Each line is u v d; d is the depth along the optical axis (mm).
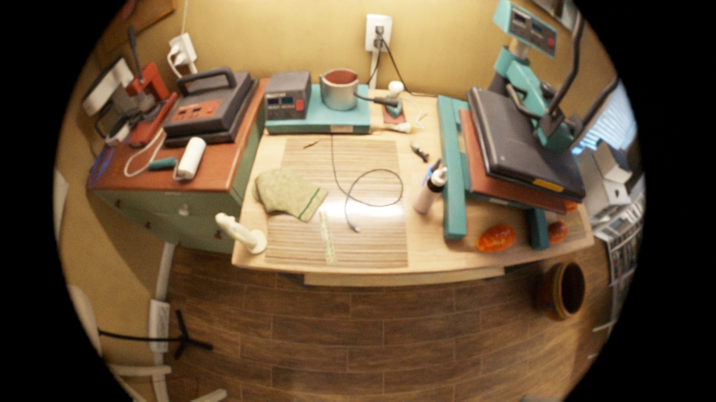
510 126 367
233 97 532
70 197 376
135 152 540
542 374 773
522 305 1073
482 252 470
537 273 1171
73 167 390
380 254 468
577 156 890
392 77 718
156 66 561
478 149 435
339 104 595
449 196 486
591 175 773
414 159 596
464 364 931
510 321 1031
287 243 476
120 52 414
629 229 834
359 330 1061
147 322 825
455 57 612
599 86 456
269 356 965
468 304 1112
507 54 405
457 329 1043
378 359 980
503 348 948
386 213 514
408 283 982
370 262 460
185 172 458
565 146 285
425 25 526
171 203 583
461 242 484
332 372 941
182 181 482
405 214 517
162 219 729
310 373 933
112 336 376
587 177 810
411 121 670
